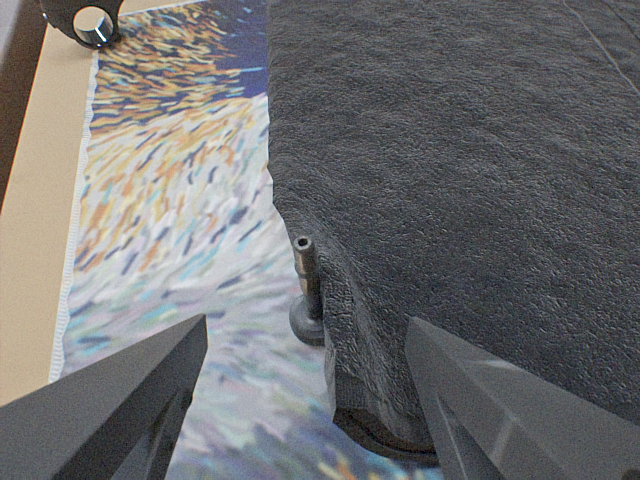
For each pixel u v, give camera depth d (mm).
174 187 192
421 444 116
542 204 164
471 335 138
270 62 230
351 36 233
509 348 134
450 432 84
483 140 184
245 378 143
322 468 127
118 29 268
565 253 151
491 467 80
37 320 161
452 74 210
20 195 197
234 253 170
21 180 203
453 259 153
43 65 254
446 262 153
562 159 175
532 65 210
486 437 70
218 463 130
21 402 62
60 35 271
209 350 149
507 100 197
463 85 205
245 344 149
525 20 232
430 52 221
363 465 127
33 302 166
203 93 228
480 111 194
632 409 122
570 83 201
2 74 257
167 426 83
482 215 163
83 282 168
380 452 116
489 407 69
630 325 136
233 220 180
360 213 166
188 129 213
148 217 183
